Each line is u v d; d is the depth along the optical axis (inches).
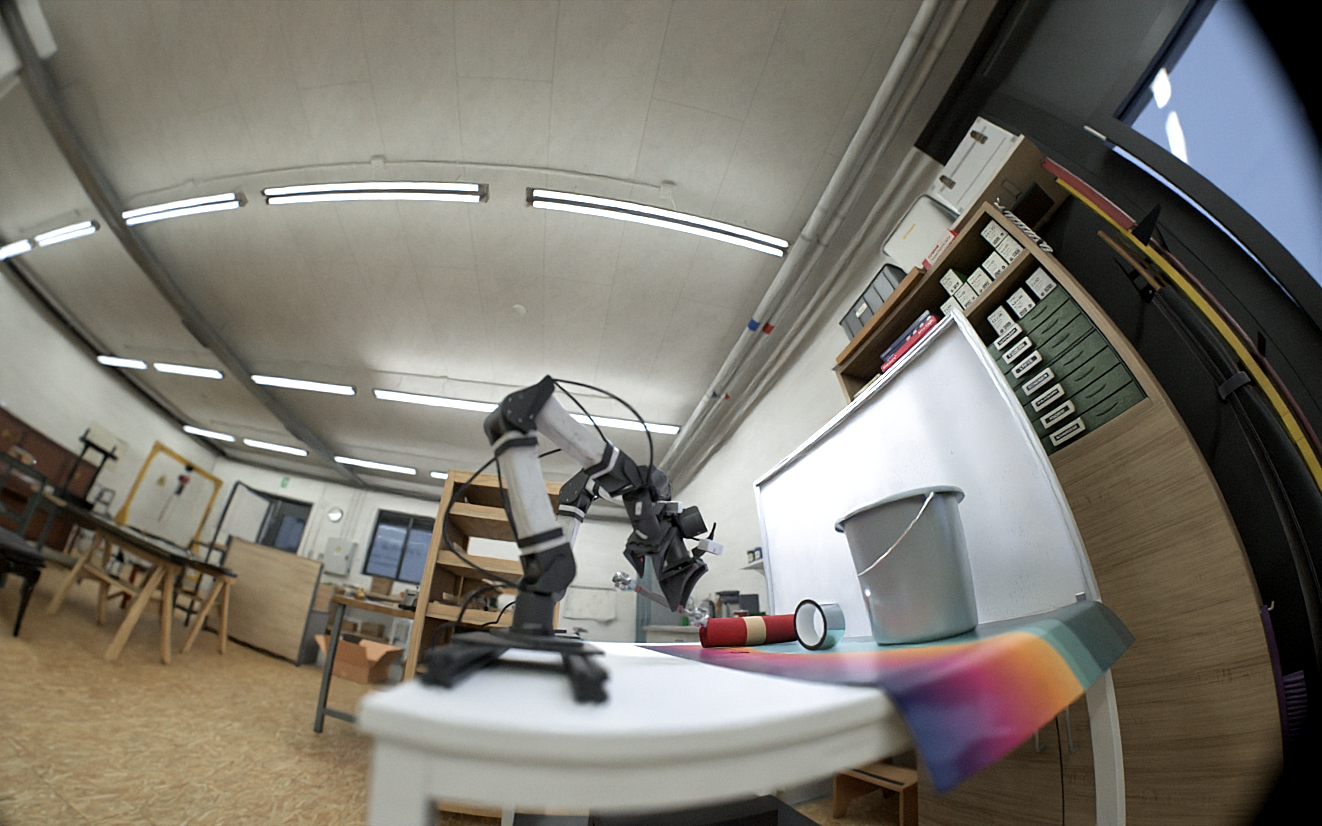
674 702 10.52
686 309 102.01
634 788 6.81
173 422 168.20
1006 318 28.01
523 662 18.76
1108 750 6.81
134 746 18.01
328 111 51.04
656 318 105.72
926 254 41.98
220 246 73.94
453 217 77.40
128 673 32.65
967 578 17.89
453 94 52.96
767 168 64.89
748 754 7.57
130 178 46.16
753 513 115.67
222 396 150.73
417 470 197.86
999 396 22.38
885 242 49.60
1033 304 24.67
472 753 6.68
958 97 39.87
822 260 83.05
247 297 92.98
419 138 59.91
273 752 36.83
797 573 47.61
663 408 147.33
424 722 6.59
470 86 52.01
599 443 26.89
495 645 14.75
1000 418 22.17
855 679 10.66
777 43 43.47
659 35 44.86
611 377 131.24
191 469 170.68
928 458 29.46
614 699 10.91
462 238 82.72
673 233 81.17
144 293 82.28
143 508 141.62
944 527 19.53
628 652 30.88
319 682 84.87
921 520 20.30
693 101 54.84
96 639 34.71
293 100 46.94
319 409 159.01
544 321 108.28
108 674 27.65
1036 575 16.85
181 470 176.73
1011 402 20.66
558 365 126.38
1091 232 23.76
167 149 44.88
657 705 10.11
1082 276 26.11
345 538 210.90
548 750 6.81
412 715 6.61
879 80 44.69
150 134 39.71
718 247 83.54
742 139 60.28
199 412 169.47
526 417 22.32
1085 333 19.03
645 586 169.85
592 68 50.38
